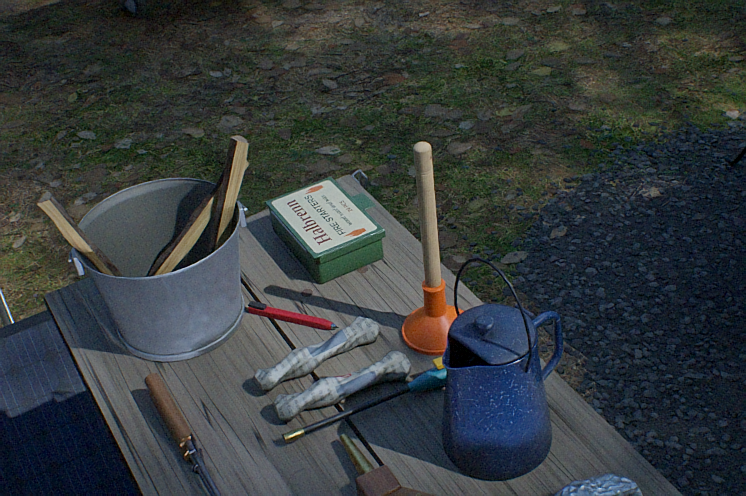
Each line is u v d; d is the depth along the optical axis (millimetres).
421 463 1331
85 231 1523
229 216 1520
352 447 1333
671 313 2647
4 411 2288
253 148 3457
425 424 1382
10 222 3256
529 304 2728
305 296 1610
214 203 1531
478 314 1260
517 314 1256
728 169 3110
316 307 1588
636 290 2731
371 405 1396
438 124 3466
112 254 1580
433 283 1455
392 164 3302
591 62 3684
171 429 1370
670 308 2666
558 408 1382
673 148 3221
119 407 1462
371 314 1564
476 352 1218
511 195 3113
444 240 2971
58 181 3410
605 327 2629
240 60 3958
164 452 1388
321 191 1728
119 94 3838
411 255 1665
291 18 4198
